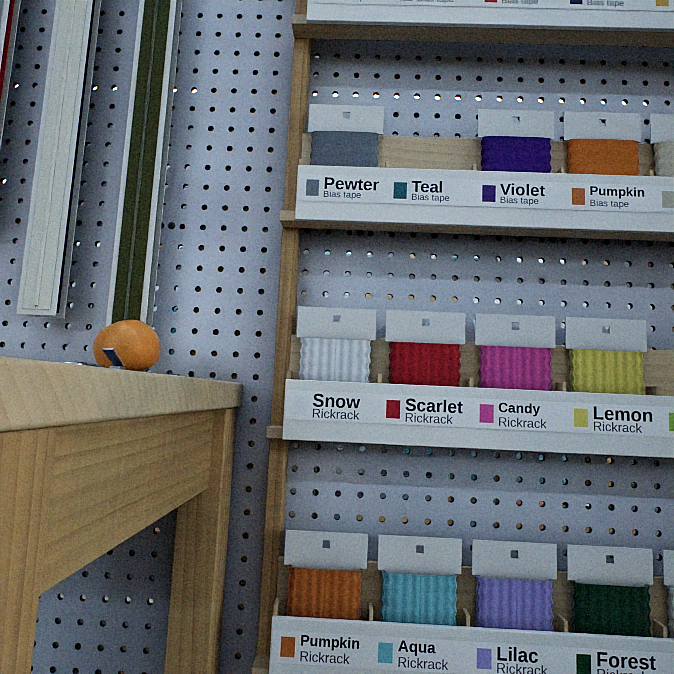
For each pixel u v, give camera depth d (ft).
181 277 1.956
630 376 1.705
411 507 1.833
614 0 1.838
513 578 1.654
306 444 1.868
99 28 2.091
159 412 1.080
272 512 1.746
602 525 1.810
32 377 0.647
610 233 1.771
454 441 1.665
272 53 2.059
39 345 1.937
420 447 1.857
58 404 0.707
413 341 1.755
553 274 1.923
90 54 1.998
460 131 2.000
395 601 1.636
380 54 2.048
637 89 2.004
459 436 1.666
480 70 2.029
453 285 1.927
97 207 1.998
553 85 2.014
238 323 1.929
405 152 1.871
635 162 1.797
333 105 1.867
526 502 1.825
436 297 1.923
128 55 2.073
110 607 1.815
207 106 2.038
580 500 1.822
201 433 1.573
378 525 1.828
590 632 1.612
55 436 0.725
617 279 1.915
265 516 1.747
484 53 2.038
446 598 1.634
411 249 1.948
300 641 1.600
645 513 1.811
